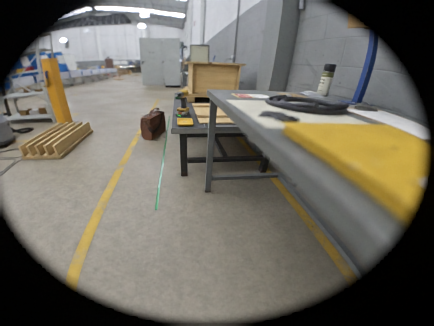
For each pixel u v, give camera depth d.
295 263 0.785
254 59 2.165
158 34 22.851
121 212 1.056
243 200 1.204
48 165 1.489
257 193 1.277
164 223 0.999
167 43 6.292
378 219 0.135
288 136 0.311
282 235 0.944
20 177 1.291
